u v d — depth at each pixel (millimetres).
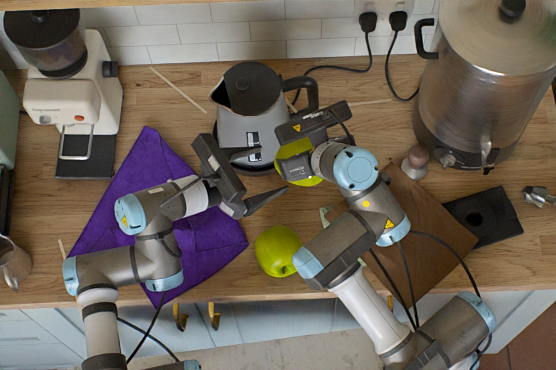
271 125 1549
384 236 1197
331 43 1745
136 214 1237
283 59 1796
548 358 2404
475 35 1332
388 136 1713
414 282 1580
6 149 1636
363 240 1173
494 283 1578
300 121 1277
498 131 1504
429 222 1630
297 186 1671
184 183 1297
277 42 1735
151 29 1675
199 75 1784
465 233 1586
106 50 1598
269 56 1785
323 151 1237
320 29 1695
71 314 1782
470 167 1652
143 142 1718
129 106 1757
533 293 1713
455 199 1651
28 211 1662
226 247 1616
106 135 1707
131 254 1272
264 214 1647
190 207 1293
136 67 1796
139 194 1258
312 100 1602
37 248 1629
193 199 1293
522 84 1345
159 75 1785
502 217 1620
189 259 1609
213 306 1666
